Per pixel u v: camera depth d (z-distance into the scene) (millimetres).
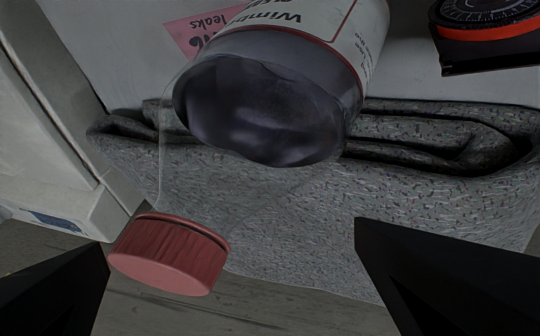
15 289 60
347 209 339
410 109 327
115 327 635
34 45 444
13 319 55
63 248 768
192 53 353
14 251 775
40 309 62
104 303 670
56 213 639
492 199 270
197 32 330
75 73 522
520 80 289
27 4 414
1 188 675
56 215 646
